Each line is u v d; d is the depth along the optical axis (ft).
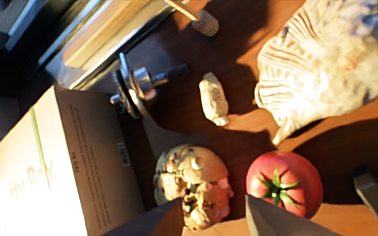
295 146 0.663
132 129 1.049
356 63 0.447
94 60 1.151
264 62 0.686
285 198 0.539
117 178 0.953
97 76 1.202
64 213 0.846
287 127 0.624
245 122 0.748
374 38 0.428
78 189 0.809
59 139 0.870
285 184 0.544
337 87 0.484
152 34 0.983
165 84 0.847
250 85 0.739
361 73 0.450
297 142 0.660
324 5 0.558
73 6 1.238
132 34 0.996
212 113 0.738
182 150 0.792
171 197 0.750
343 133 0.599
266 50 0.690
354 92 0.474
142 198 1.011
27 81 1.559
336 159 0.607
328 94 0.504
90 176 0.865
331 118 0.614
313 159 0.637
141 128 1.017
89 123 0.961
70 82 1.277
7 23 1.803
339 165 0.603
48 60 1.410
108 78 1.150
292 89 0.591
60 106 0.892
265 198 0.560
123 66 0.746
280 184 0.552
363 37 0.435
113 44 1.068
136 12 0.965
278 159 0.569
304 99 0.566
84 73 1.200
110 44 1.080
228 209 0.726
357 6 0.470
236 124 0.766
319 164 0.629
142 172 1.012
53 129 0.896
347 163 0.593
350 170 0.590
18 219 1.078
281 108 0.639
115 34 1.060
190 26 0.872
